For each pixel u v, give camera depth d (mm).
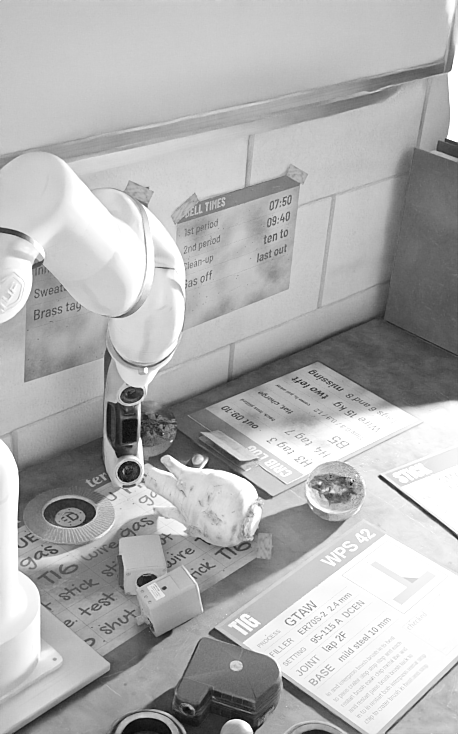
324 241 1775
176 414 1626
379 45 1644
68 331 1449
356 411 1665
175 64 1375
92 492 1431
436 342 1872
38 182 935
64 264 1000
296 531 1411
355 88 1638
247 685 1122
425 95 1808
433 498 1493
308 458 1546
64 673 1160
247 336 1738
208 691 1116
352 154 1729
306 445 1574
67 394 1502
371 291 1937
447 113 1869
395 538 1412
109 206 1063
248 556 1359
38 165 944
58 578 1299
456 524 1448
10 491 1037
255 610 1276
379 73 1672
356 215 1808
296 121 1506
